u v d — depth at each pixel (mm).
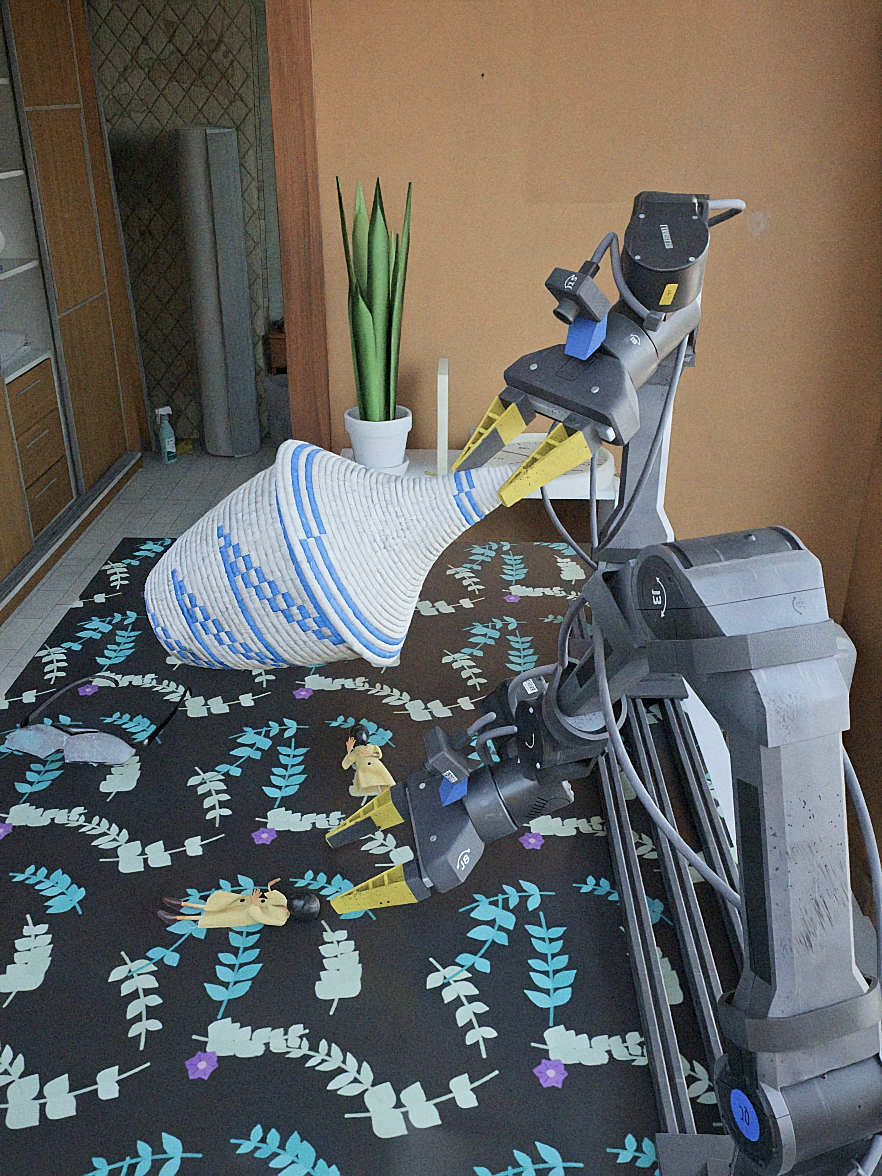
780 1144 533
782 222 1962
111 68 4420
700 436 2149
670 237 715
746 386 2101
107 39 4382
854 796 658
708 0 1806
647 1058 768
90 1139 708
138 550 1595
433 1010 807
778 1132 533
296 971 842
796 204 1947
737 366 2083
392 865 956
